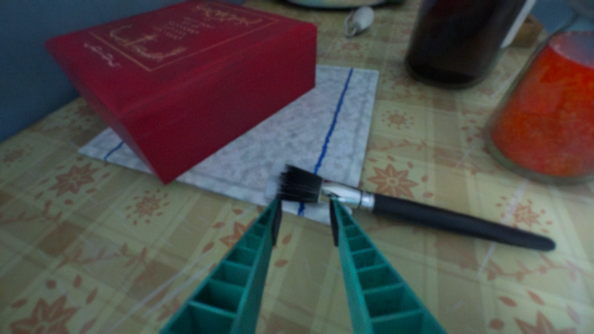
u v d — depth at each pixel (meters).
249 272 0.085
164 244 0.172
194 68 0.182
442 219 0.158
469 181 0.199
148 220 0.186
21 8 0.267
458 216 0.159
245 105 0.226
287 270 0.156
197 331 0.073
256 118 0.246
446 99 0.281
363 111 0.264
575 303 0.137
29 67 0.285
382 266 0.084
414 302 0.069
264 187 0.198
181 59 0.194
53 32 0.298
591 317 0.132
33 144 0.256
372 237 0.169
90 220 0.188
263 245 0.099
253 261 0.096
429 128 0.247
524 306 0.137
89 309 0.145
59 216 0.192
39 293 0.153
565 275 0.147
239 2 0.630
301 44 0.243
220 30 0.237
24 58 0.279
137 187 0.209
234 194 0.194
